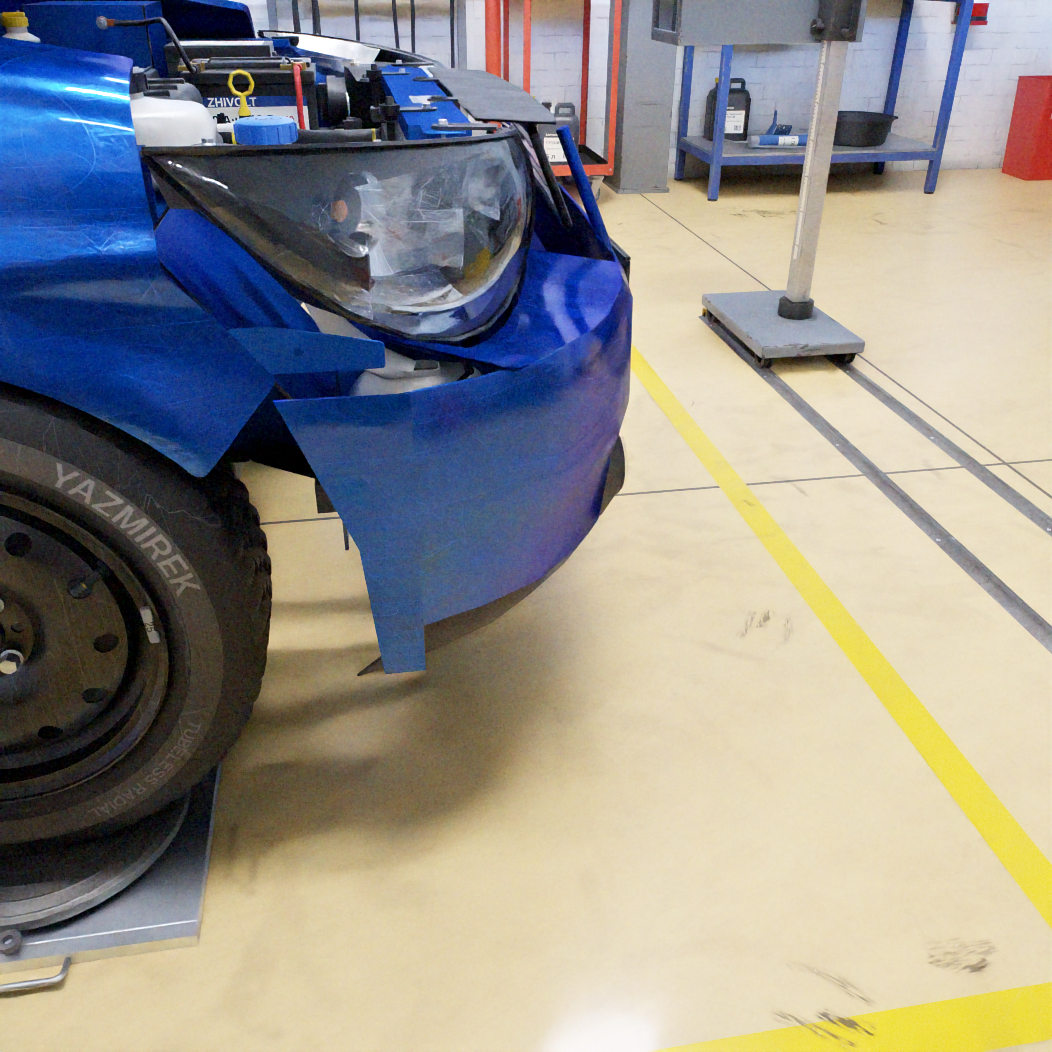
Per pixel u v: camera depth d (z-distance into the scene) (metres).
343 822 1.277
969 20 4.424
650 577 1.791
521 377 0.983
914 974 1.089
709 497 2.060
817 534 1.929
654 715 1.462
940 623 1.670
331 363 0.918
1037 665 1.571
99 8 1.811
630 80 4.524
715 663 1.571
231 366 0.897
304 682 1.525
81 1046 1.012
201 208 0.821
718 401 2.513
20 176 0.789
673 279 3.483
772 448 2.270
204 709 1.083
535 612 1.693
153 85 1.398
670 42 2.539
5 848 1.137
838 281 3.470
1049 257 3.769
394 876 1.202
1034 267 3.643
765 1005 1.055
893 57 4.987
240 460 1.416
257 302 1.029
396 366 1.034
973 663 1.574
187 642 1.043
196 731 1.096
